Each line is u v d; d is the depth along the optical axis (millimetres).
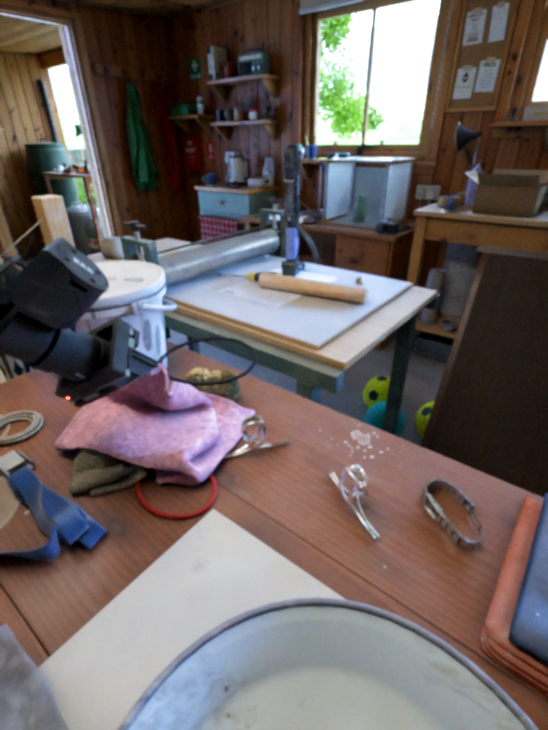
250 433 616
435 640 301
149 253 972
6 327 372
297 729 291
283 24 2757
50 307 371
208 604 373
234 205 3187
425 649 302
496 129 2245
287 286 1062
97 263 786
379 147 2732
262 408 673
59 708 306
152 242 968
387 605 387
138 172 3483
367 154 2771
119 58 3145
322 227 2541
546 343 1019
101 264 780
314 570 420
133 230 978
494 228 1927
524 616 347
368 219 2689
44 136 4953
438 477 532
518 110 2181
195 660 297
